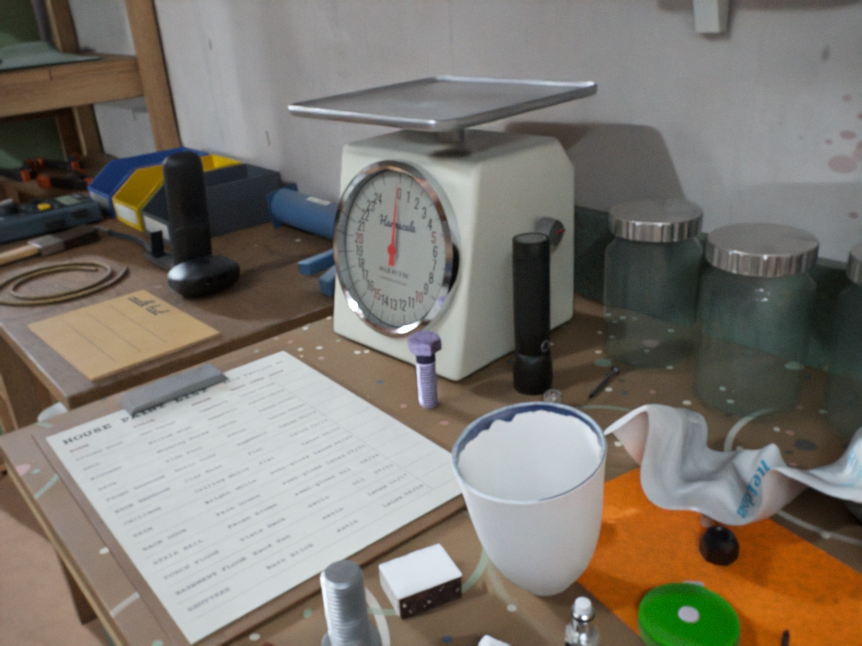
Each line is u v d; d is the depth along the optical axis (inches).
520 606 17.01
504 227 25.70
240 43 49.96
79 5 70.20
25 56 66.93
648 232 24.09
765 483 17.56
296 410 25.13
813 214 25.01
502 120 34.29
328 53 42.84
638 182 29.80
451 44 35.26
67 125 76.63
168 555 19.07
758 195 26.24
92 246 46.73
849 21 22.47
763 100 25.11
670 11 26.62
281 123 49.11
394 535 19.24
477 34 33.84
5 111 54.91
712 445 22.08
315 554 18.74
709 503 18.28
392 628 16.68
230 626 16.86
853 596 16.45
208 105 56.32
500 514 15.08
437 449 22.52
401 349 27.66
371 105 26.81
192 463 22.72
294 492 21.08
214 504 20.84
